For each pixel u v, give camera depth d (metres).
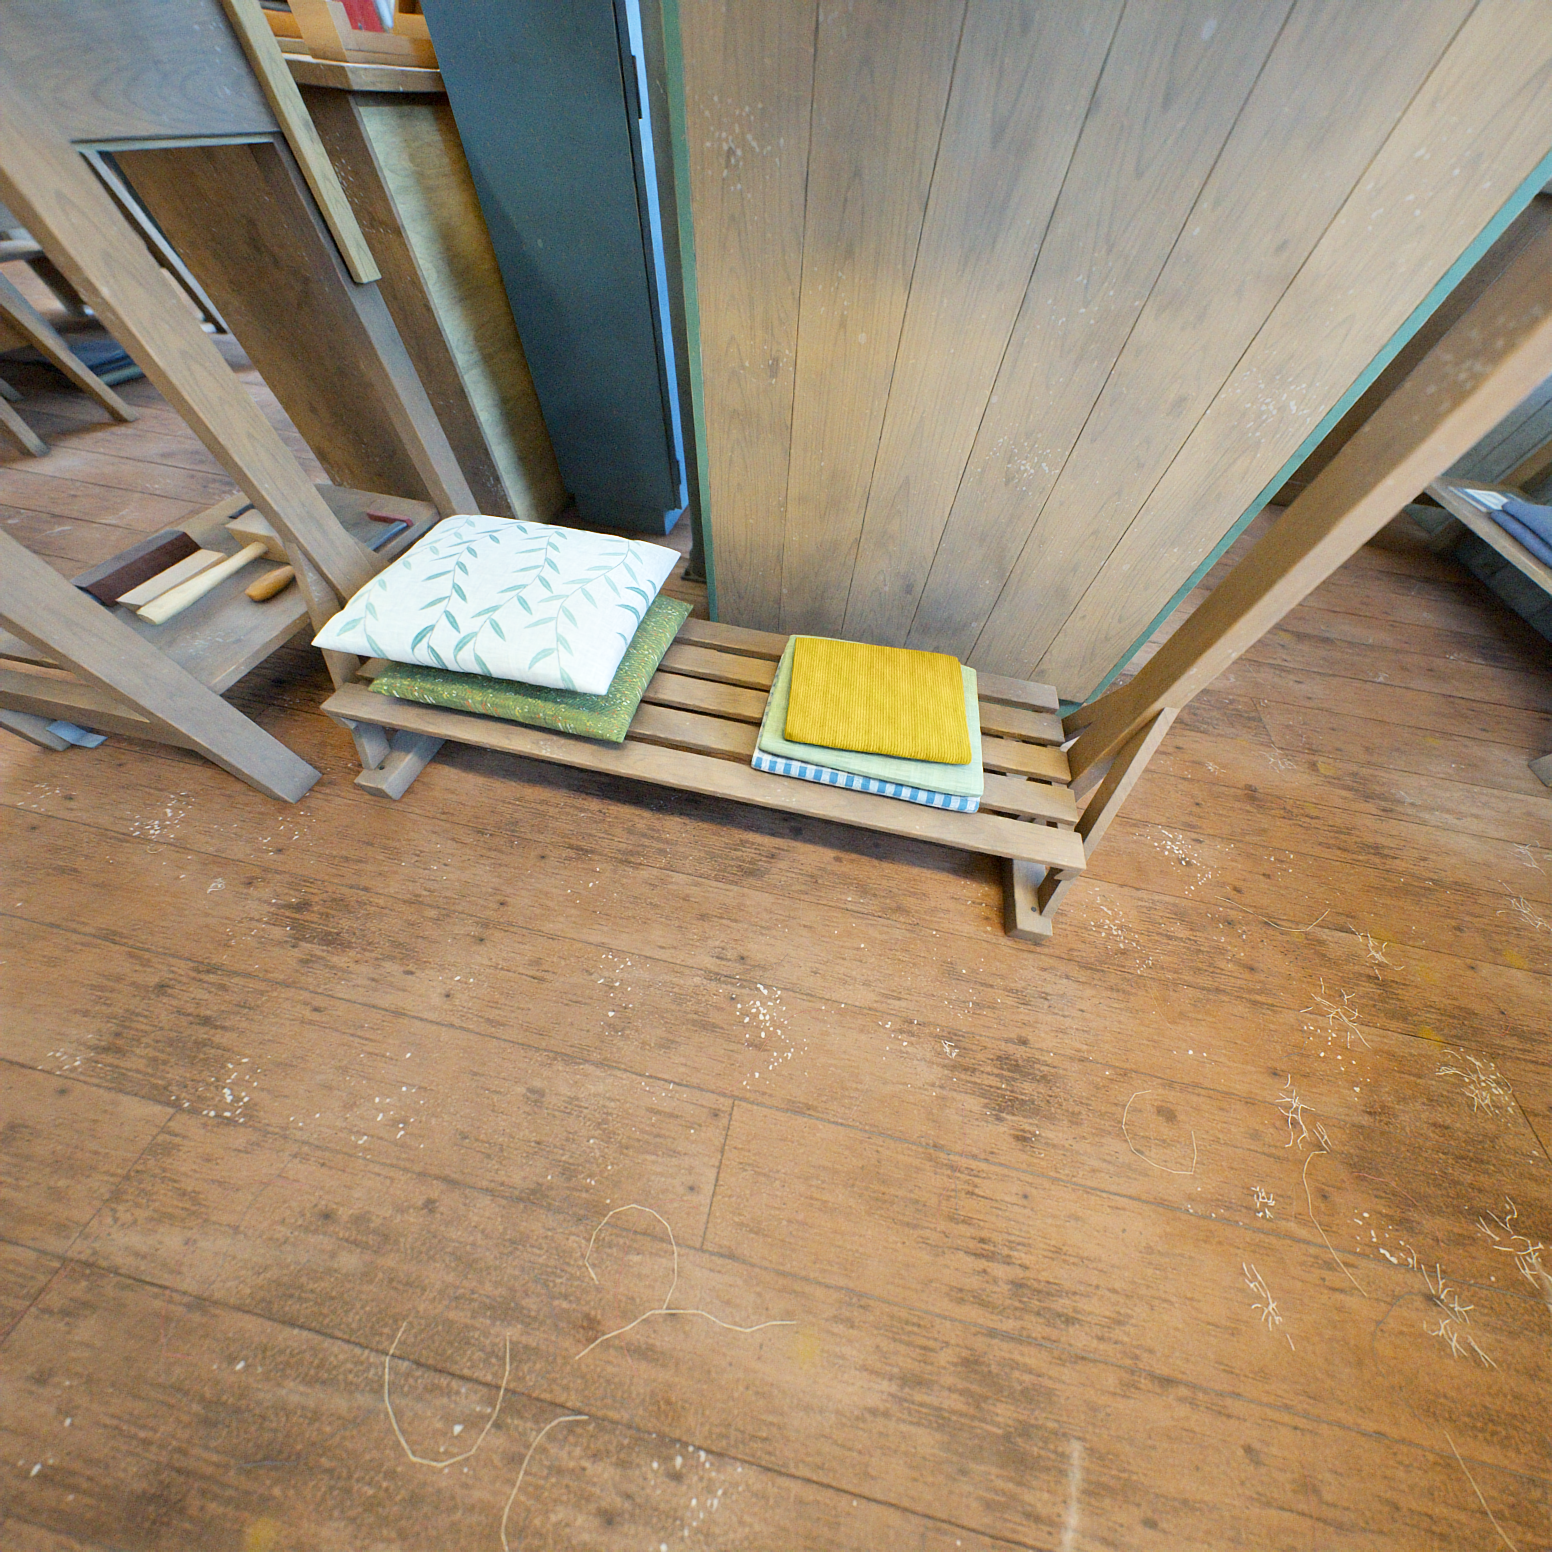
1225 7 0.407
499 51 0.791
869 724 0.671
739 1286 0.555
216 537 0.964
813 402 0.692
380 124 0.800
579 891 0.806
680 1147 0.623
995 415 0.661
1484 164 0.441
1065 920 0.832
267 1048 0.654
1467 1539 0.486
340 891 0.781
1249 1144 0.664
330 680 1.034
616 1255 0.562
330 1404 0.488
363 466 1.261
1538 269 0.311
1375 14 0.397
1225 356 0.572
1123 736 0.647
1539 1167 0.672
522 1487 0.467
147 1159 0.584
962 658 0.996
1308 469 1.737
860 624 0.980
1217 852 0.931
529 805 0.893
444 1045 0.670
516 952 0.745
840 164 0.515
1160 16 0.416
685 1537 0.457
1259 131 0.450
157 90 0.547
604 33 0.757
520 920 0.773
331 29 0.730
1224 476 0.664
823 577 0.912
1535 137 0.426
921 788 0.682
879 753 0.661
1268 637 1.344
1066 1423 0.512
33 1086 0.616
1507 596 1.536
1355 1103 0.701
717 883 0.830
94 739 0.909
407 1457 0.472
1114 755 0.679
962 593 0.881
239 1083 0.631
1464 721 1.196
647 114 0.840
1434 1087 0.720
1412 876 0.931
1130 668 1.229
